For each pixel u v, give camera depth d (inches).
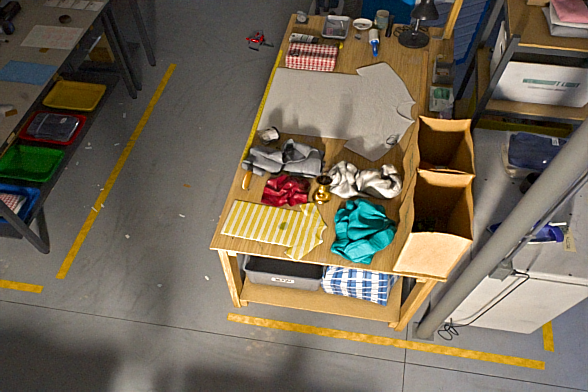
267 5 181.43
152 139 142.63
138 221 126.19
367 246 79.88
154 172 135.53
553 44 82.74
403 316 100.48
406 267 79.78
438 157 91.19
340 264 81.55
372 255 82.24
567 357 106.25
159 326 109.98
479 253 72.63
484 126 105.08
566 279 82.09
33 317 111.11
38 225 125.38
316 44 112.52
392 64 111.06
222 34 171.31
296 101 103.76
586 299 114.09
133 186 132.71
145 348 107.08
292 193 88.82
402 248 75.01
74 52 113.41
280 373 104.08
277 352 106.67
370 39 113.93
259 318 111.13
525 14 87.65
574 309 112.65
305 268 111.54
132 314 111.60
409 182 85.07
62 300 113.52
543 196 55.86
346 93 105.23
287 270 111.23
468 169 78.84
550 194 55.15
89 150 140.11
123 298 113.85
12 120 99.43
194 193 131.41
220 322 110.57
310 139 97.73
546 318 98.27
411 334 109.10
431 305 110.17
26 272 117.65
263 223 85.98
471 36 153.30
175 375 103.77
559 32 83.04
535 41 83.19
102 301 113.41
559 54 83.45
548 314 96.32
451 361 105.67
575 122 96.47
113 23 132.06
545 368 104.87
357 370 104.49
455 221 79.44
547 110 96.77
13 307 112.48
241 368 104.66
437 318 95.79
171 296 114.18
